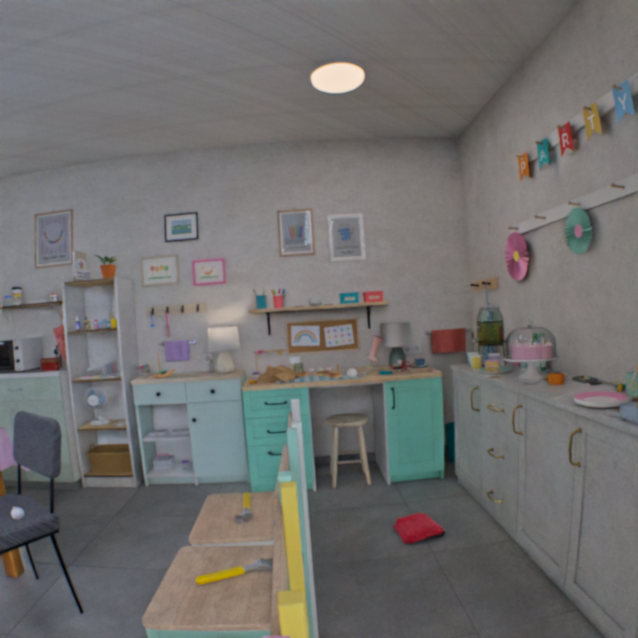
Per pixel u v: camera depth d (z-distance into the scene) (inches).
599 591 47.90
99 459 118.43
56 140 107.00
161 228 129.03
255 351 125.52
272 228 130.17
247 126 115.93
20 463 65.99
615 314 66.36
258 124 115.26
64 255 127.76
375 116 114.52
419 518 86.67
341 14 69.09
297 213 129.92
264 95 98.77
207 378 117.19
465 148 125.03
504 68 87.68
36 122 94.27
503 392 79.02
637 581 40.36
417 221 131.56
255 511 62.07
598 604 47.68
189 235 128.98
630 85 53.42
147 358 129.93
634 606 40.05
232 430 118.57
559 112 74.96
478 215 121.44
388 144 130.63
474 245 126.62
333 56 83.40
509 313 107.29
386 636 54.99
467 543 78.62
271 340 131.05
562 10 64.02
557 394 64.06
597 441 50.87
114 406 129.10
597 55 59.97
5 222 127.03
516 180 96.69
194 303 129.29
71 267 128.33
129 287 125.21
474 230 125.51
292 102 103.63
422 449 112.00
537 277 91.99
